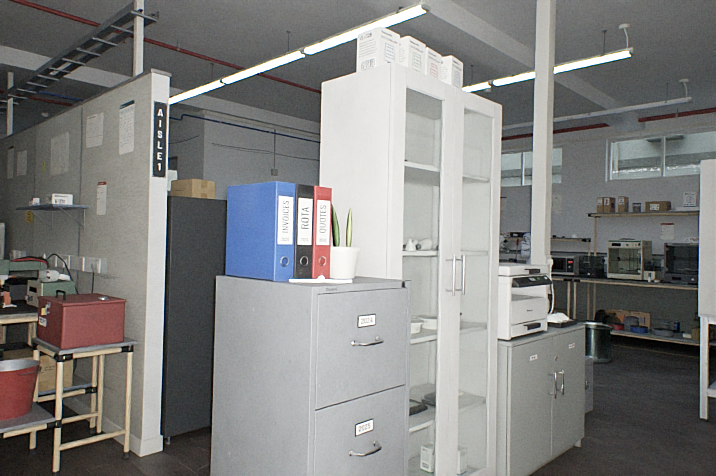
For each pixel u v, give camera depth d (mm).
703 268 3638
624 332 6351
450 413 2209
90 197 3468
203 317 3118
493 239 2453
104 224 3291
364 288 1647
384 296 1717
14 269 3211
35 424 2489
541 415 2693
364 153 2022
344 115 2105
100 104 3377
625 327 6599
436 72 2352
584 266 7433
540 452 2686
